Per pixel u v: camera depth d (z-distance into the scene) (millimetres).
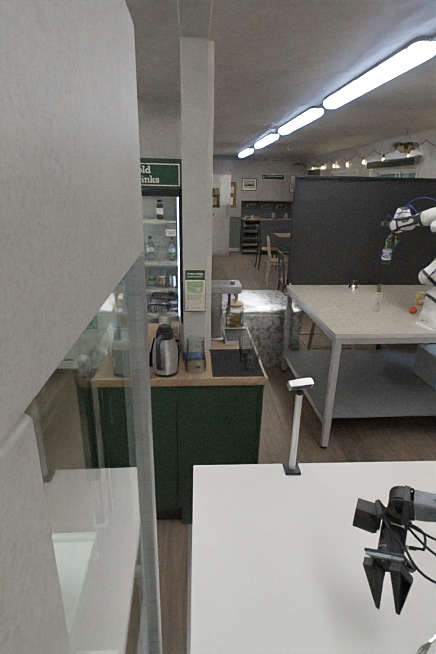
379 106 3726
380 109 3867
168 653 1577
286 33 1994
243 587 1087
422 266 3781
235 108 3976
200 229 1938
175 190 3304
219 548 1202
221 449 2023
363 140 6428
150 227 3973
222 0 1652
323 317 2825
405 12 1728
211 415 1950
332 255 3671
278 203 10832
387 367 3588
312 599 1060
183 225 1926
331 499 1400
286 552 1194
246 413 1959
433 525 1301
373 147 6718
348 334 2524
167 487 2082
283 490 1437
